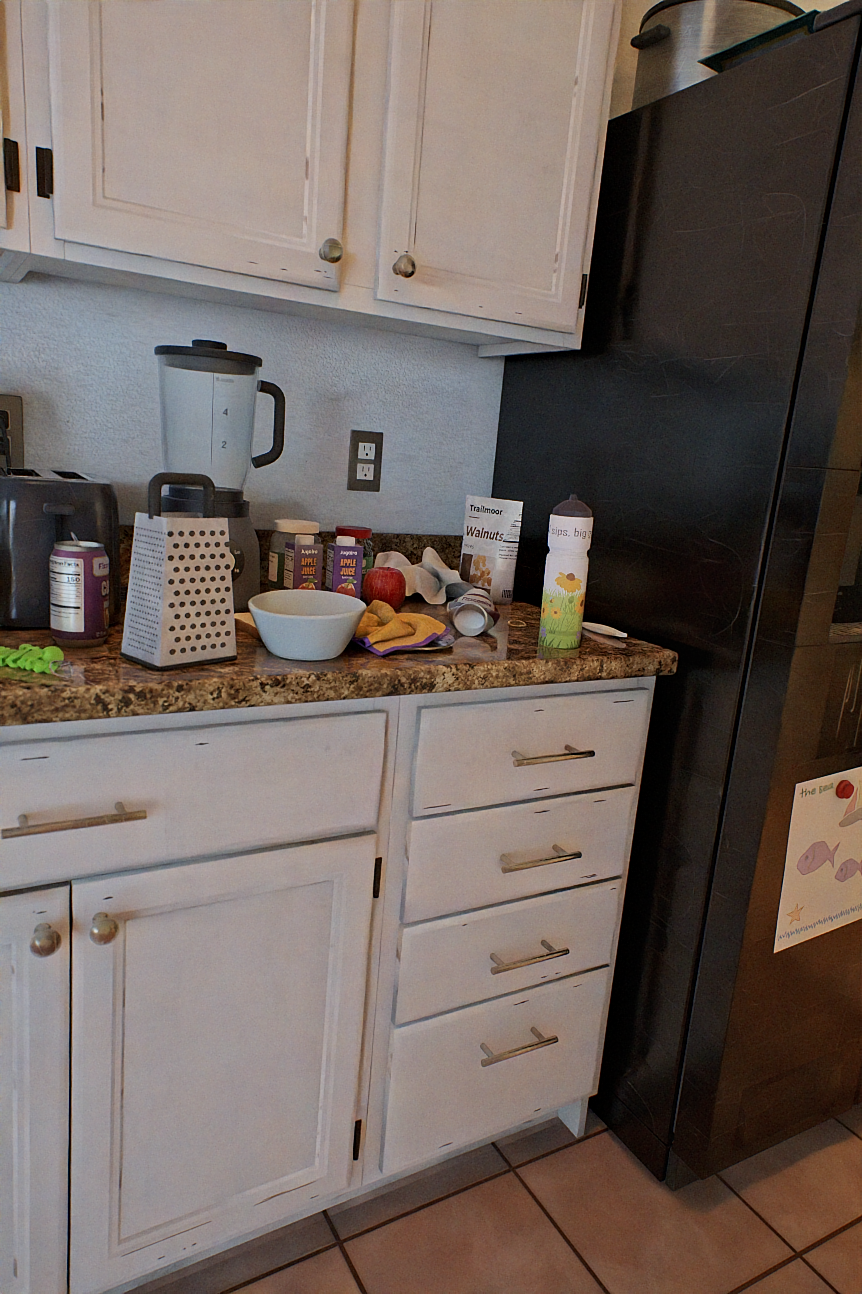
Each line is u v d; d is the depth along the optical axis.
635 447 1.445
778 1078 1.435
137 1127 1.089
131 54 1.065
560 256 1.420
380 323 1.545
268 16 1.130
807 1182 1.531
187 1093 1.113
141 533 0.988
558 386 1.611
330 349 1.595
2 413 1.322
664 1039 1.446
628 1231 1.401
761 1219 1.450
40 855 0.942
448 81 1.265
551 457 1.637
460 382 1.743
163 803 0.997
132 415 1.453
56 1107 1.020
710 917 1.348
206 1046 1.111
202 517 1.048
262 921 1.108
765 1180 1.526
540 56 1.327
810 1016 1.440
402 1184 1.448
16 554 1.086
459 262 1.339
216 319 1.484
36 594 1.104
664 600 1.402
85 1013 1.010
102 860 0.977
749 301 1.240
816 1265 1.376
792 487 1.191
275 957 1.131
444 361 1.715
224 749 1.018
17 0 1.009
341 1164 1.260
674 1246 1.383
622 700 1.325
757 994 1.350
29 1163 1.020
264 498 1.598
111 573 1.150
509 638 1.319
